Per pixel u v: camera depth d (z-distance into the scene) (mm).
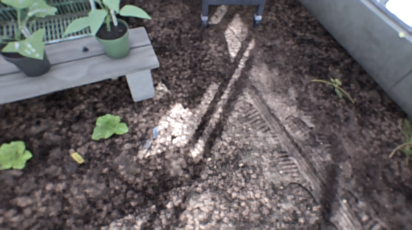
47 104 1100
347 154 1206
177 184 1049
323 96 1396
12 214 873
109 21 964
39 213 901
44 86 887
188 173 1070
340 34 1643
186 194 1030
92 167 965
